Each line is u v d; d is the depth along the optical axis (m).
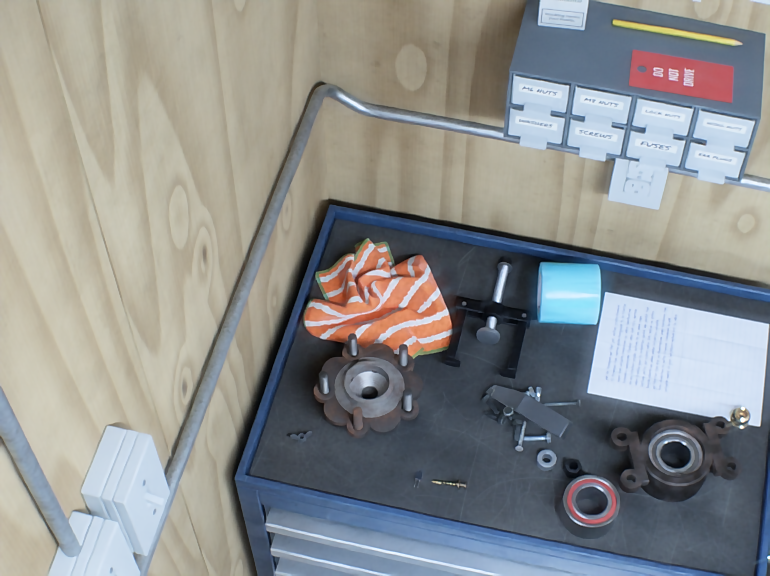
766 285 1.846
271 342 1.742
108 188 1.042
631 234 1.831
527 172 1.780
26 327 0.930
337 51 1.678
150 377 1.248
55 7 0.868
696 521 1.565
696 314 1.750
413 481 1.602
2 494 0.938
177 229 1.244
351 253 1.778
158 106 1.121
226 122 1.335
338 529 1.613
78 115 0.950
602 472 1.608
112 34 0.982
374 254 1.777
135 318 1.171
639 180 1.669
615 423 1.650
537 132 1.512
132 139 1.074
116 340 1.131
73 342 1.029
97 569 1.059
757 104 1.399
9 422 0.879
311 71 1.664
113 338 1.122
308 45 1.620
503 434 1.642
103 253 1.059
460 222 1.906
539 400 1.663
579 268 1.699
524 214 1.855
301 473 1.609
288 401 1.672
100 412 1.123
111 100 1.009
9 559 0.971
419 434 1.642
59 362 1.007
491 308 1.723
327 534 1.609
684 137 1.442
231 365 1.552
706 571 1.525
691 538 1.552
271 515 1.625
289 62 1.543
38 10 0.843
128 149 1.069
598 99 1.429
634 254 1.866
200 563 1.579
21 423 0.952
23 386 0.944
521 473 1.608
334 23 1.638
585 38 1.459
